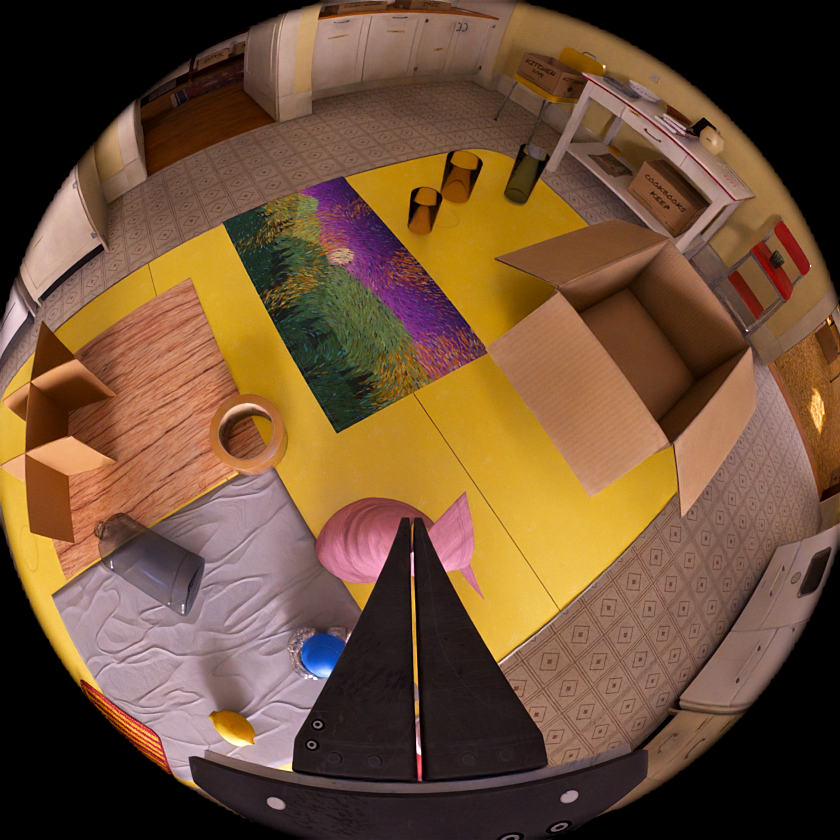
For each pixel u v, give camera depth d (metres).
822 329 2.250
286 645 0.455
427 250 0.701
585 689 1.161
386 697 0.107
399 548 0.170
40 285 1.129
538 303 0.701
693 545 1.415
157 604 0.435
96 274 1.387
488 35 1.932
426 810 0.067
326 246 0.669
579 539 0.567
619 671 1.197
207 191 1.636
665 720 1.119
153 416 0.521
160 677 0.395
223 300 0.604
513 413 0.617
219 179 1.676
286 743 0.401
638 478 0.617
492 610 0.514
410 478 0.559
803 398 1.961
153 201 1.578
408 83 2.305
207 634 0.438
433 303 0.661
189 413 0.533
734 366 0.527
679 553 1.393
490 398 0.619
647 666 1.214
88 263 1.399
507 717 0.100
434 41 1.886
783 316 1.635
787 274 1.450
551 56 1.845
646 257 0.619
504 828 0.058
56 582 0.392
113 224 1.498
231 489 0.511
